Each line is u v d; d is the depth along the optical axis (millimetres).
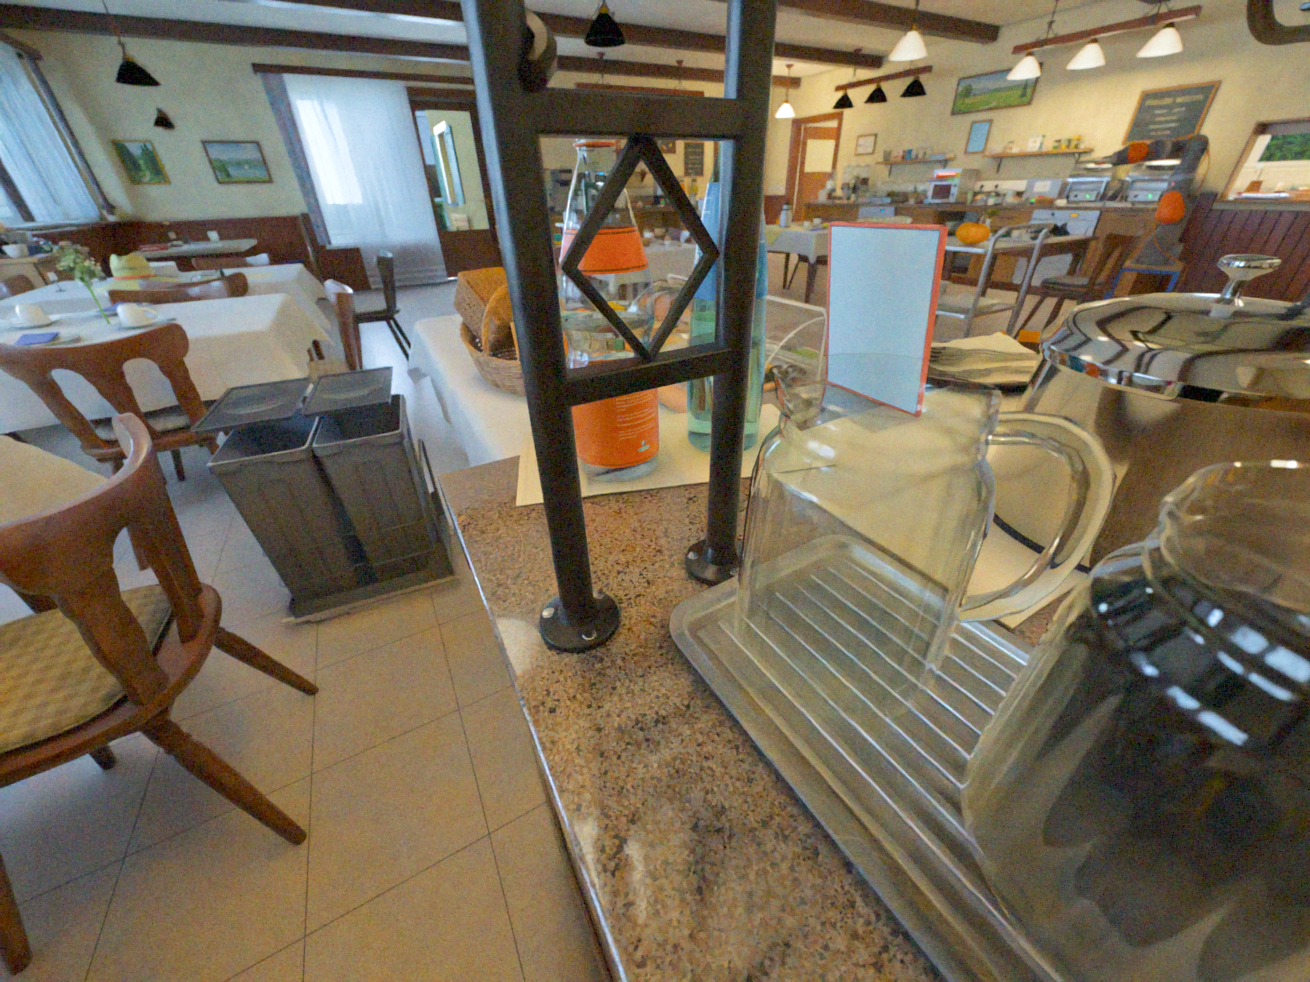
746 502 469
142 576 1762
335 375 1546
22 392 1566
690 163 8520
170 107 5444
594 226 230
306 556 1456
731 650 316
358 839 1025
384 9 4332
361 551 1697
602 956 688
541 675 307
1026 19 5489
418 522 1526
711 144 8568
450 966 853
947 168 6591
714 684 285
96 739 757
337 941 885
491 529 441
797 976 187
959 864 212
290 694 1328
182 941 890
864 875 207
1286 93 4164
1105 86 5090
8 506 956
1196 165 3487
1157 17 4205
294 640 1490
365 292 6862
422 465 1525
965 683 288
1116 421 333
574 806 241
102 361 1504
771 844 225
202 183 5811
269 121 5859
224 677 1381
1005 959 188
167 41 5239
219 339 1753
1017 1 4930
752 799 242
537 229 213
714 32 5652
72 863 1000
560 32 5016
